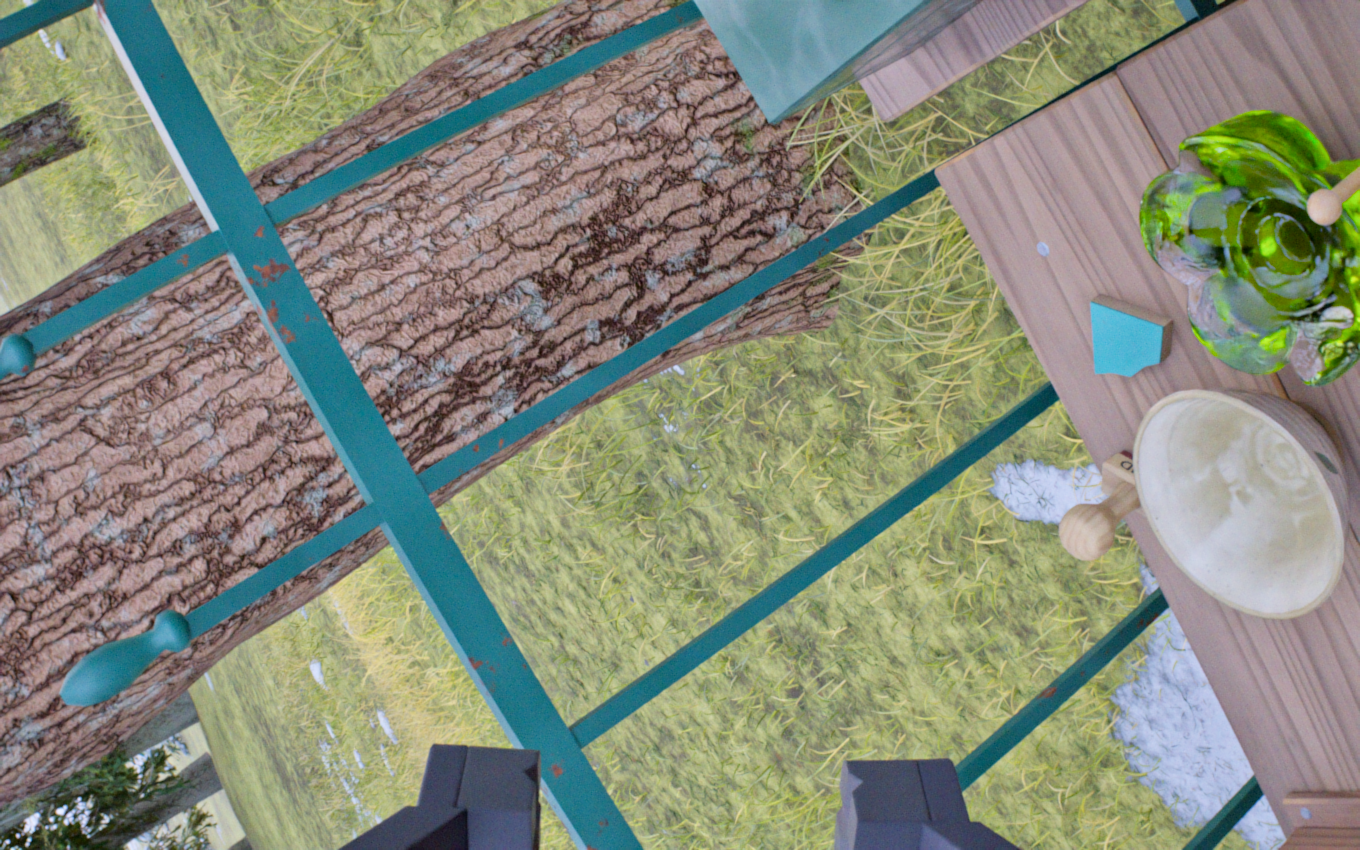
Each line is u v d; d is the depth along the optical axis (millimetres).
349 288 1989
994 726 2757
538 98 2170
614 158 2149
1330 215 519
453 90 2196
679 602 3524
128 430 1824
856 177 2322
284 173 2107
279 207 981
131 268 1996
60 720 1826
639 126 2163
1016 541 2448
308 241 2006
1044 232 800
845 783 207
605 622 3823
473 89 2188
